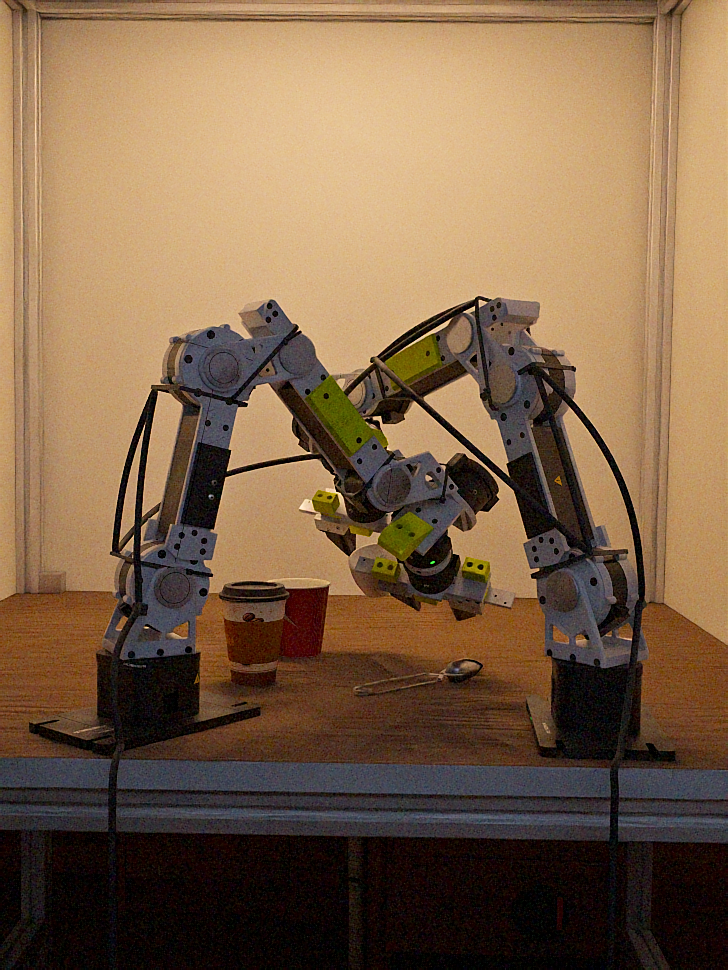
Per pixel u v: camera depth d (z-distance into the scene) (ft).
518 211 6.795
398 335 6.852
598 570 3.872
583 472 6.885
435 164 6.785
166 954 8.072
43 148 6.815
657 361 6.736
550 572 3.999
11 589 6.774
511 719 4.145
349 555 5.329
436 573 4.569
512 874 7.540
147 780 3.611
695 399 6.179
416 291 6.834
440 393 6.869
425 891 7.574
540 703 4.241
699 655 5.312
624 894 6.954
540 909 7.529
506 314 4.135
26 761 3.613
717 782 3.583
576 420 6.867
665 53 6.600
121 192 6.824
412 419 6.882
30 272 6.732
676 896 7.498
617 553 3.953
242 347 3.975
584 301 6.822
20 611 6.243
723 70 5.751
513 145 6.771
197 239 6.835
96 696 4.401
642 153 6.762
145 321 6.870
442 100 6.761
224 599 4.572
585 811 3.630
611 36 6.723
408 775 3.597
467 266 6.820
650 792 3.588
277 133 6.788
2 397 6.565
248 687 4.577
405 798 3.635
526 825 3.634
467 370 4.226
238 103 6.781
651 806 3.624
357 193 6.803
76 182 6.825
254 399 6.889
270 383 4.259
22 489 6.813
